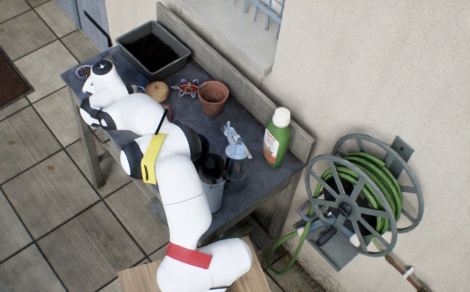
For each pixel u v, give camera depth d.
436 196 1.519
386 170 1.513
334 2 1.450
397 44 1.345
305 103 1.820
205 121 1.948
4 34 3.343
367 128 1.622
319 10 1.517
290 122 1.806
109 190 2.708
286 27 1.683
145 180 1.327
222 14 1.988
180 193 1.262
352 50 1.495
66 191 2.683
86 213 2.620
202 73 2.090
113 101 1.631
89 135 2.351
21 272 2.403
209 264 1.283
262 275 1.685
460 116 1.294
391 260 1.796
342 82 1.605
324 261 2.317
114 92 1.636
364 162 1.519
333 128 1.764
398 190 1.511
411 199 1.621
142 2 2.431
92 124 1.624
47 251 2.480
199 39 2.018
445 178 1.451
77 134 2.902
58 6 3.534
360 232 1.583
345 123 1.698
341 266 1.898
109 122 1.483
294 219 2.340
